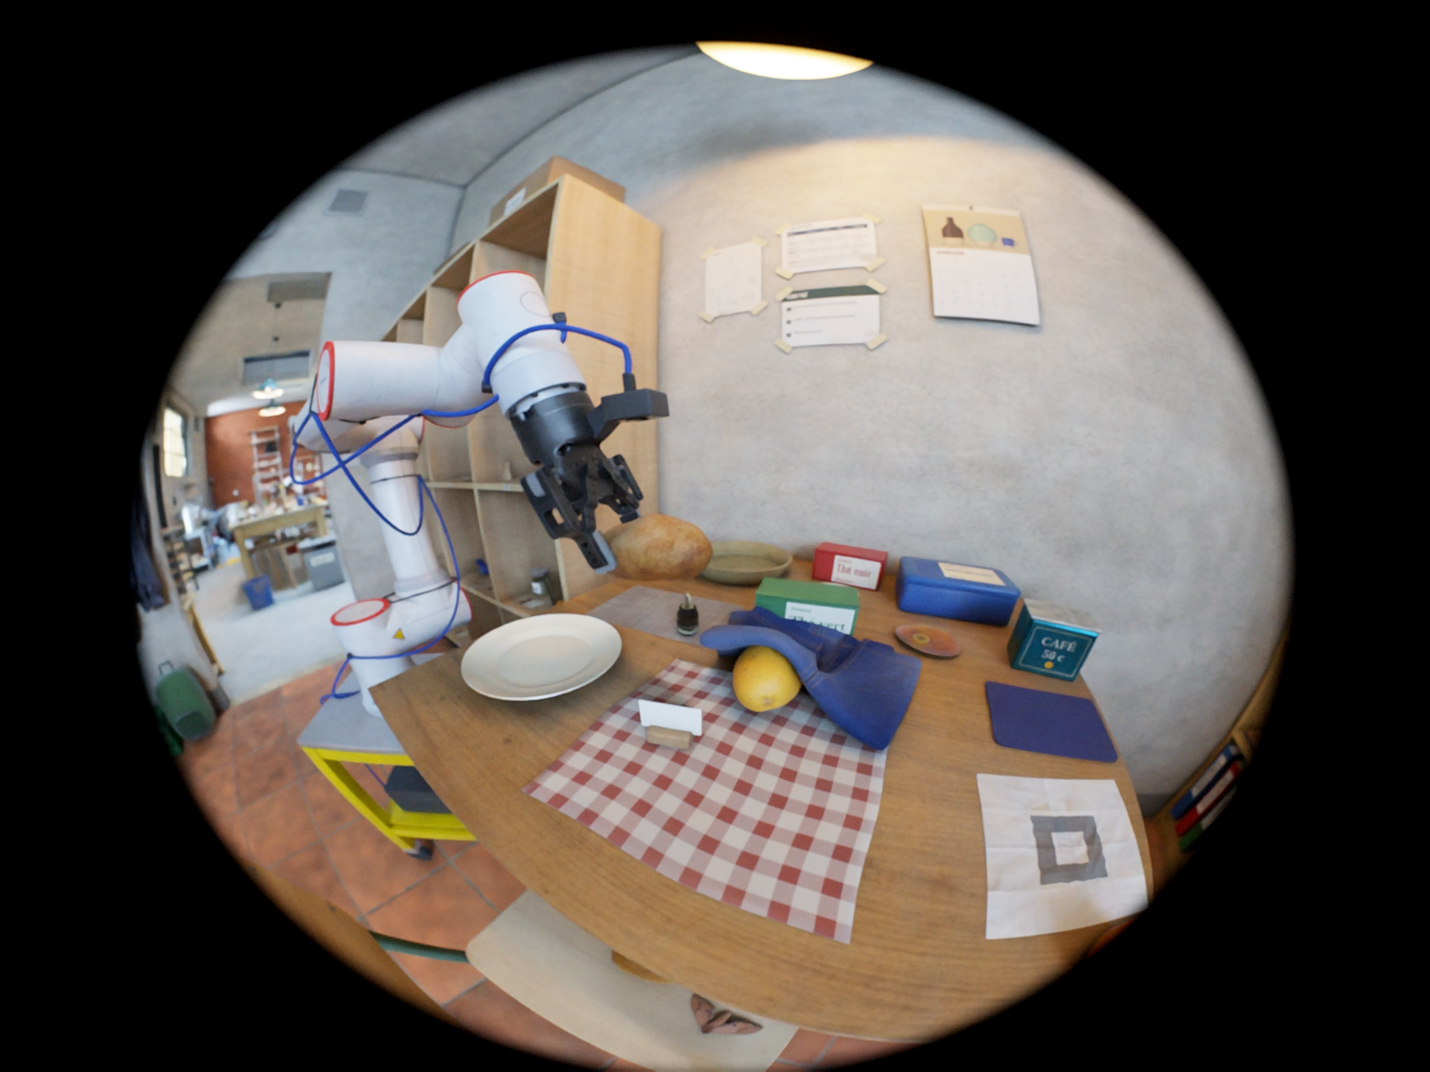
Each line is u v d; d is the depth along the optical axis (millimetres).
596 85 417
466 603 628
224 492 3527
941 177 355
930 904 132
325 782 641
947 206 388
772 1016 72
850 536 764
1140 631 466
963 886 138
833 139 398
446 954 155
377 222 750
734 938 128
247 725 675
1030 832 162
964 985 63
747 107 405
